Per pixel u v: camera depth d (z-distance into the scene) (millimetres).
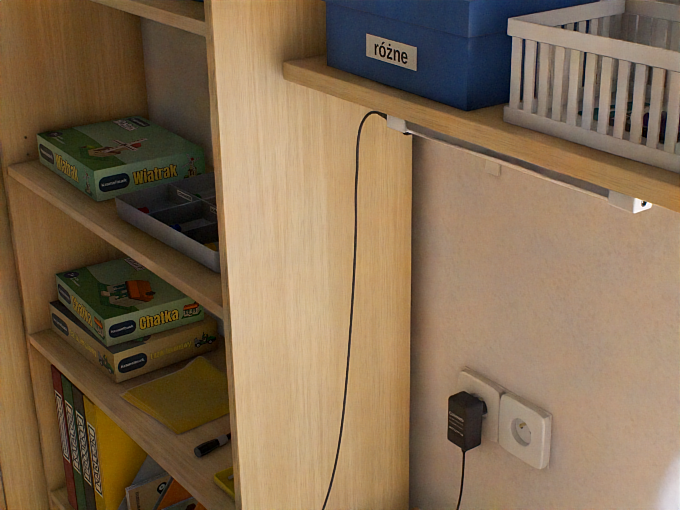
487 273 1494
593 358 1370
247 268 1421
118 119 2076
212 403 1880
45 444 2242
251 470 1532
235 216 1385
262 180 1393
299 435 1566
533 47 1026
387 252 1559
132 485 2038
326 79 1266
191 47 1948
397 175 1526
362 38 1236
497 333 1507
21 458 2263
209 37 1297
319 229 1472
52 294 2148
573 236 1347
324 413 1582
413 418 1720
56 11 1981
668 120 925
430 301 1612
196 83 1965
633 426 1343
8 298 2137
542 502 1517
